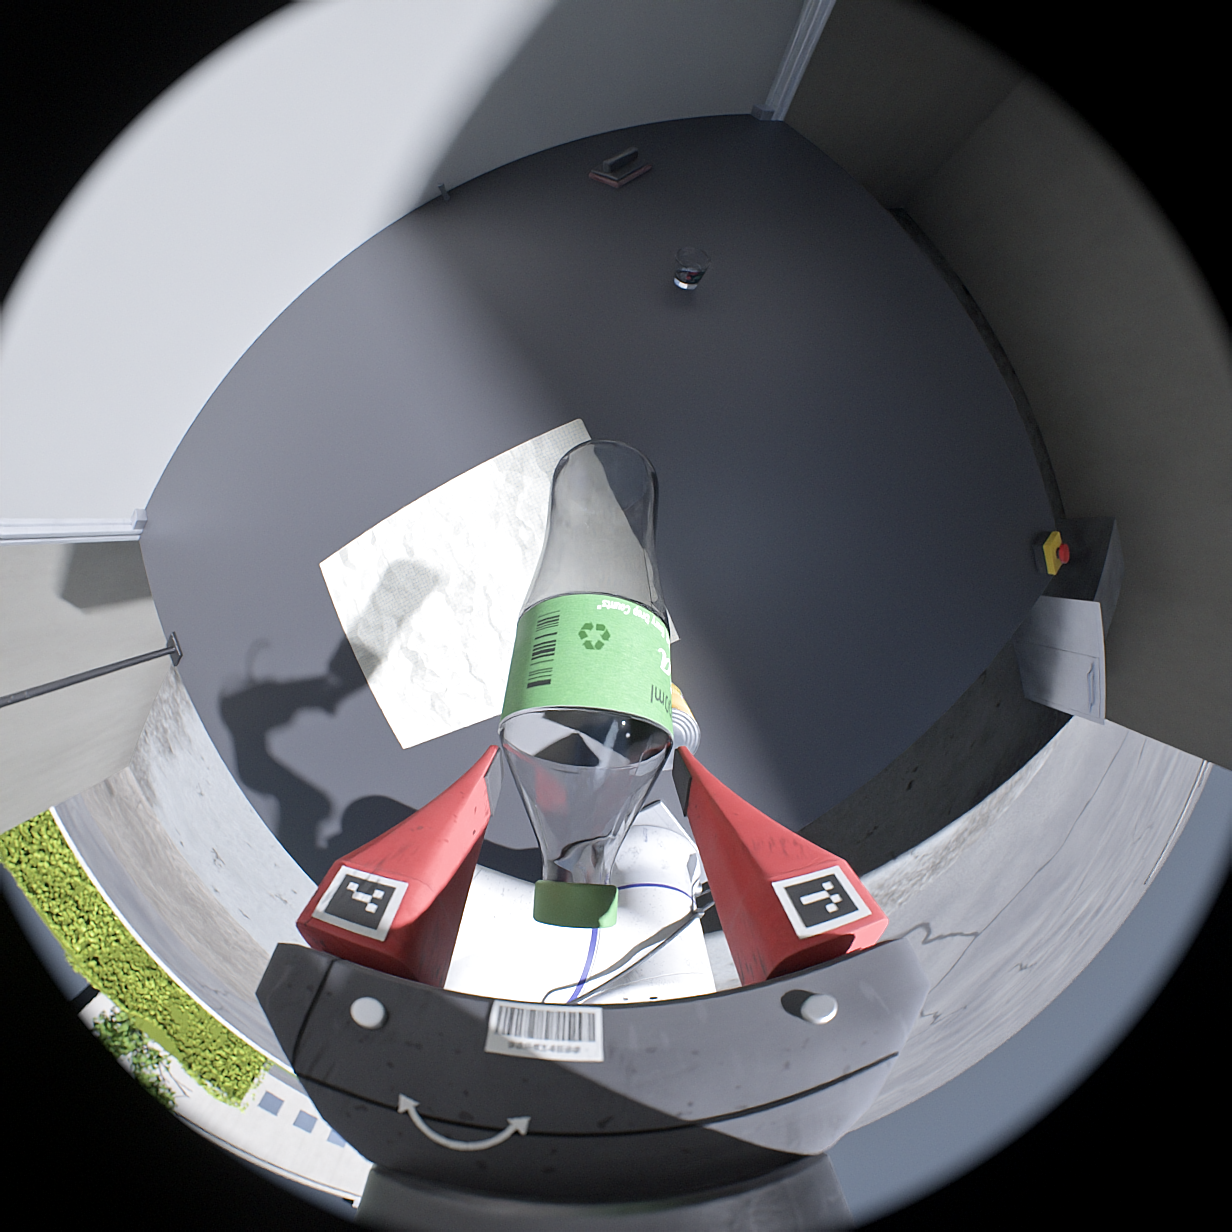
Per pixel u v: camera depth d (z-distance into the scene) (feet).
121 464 1.067
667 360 1.540
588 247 1.453
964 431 1.562
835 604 1.670
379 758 1.742
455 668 1.684
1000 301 3.152
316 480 1.574
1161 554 1.911
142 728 4.550
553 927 1.037
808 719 1.734
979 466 1.586
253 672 1.688
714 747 1.741
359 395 1.529
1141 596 2.541
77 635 1.616
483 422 1.565
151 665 3.694
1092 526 2.782
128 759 4.566
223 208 0.514
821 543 1.638
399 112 0.633
